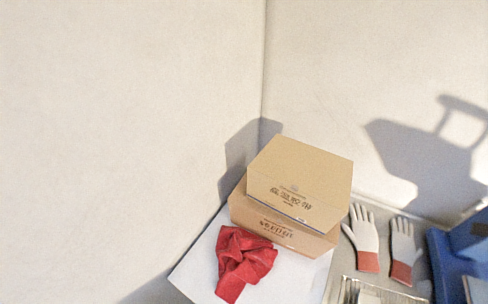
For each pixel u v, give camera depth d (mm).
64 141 120
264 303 309
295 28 374
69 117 119
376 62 311
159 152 248
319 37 356
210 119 344
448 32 173
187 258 405
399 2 205
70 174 132
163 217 301
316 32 353
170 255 361
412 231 380
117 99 161
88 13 97
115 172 185
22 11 52
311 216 296
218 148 416
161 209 289
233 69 354
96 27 110
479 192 250
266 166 331
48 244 112
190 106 278
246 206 384
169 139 259
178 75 230
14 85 68
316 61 399
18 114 76
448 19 159
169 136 257
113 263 205
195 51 239
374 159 452
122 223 212
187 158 317
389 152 409
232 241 416
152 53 178
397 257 330
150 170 241
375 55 304
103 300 189
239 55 354
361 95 380
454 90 219
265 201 367
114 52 137
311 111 497
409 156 373
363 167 492
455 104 230
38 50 75
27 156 89
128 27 137
